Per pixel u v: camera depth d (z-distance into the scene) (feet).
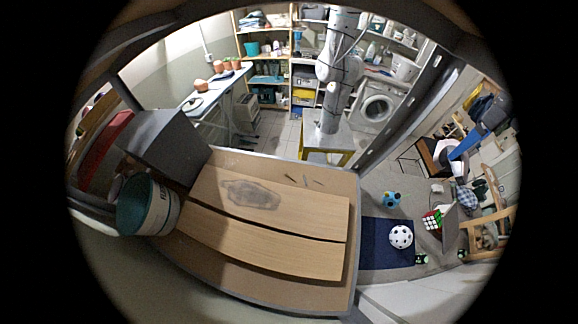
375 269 0.844
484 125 0.239
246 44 3.744
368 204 1.197
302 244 0.784
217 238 0.780
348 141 2.285
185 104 2.292
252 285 0.661
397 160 4.922
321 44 4.136
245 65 3.442
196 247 0.768
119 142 0.601
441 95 0.313
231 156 1.235
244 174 1.130
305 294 0.635
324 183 1.090
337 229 0.833
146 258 0.541
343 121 2.594
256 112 5.220
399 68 2.999
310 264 0.710
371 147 0.852
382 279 0.783
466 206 0.901
